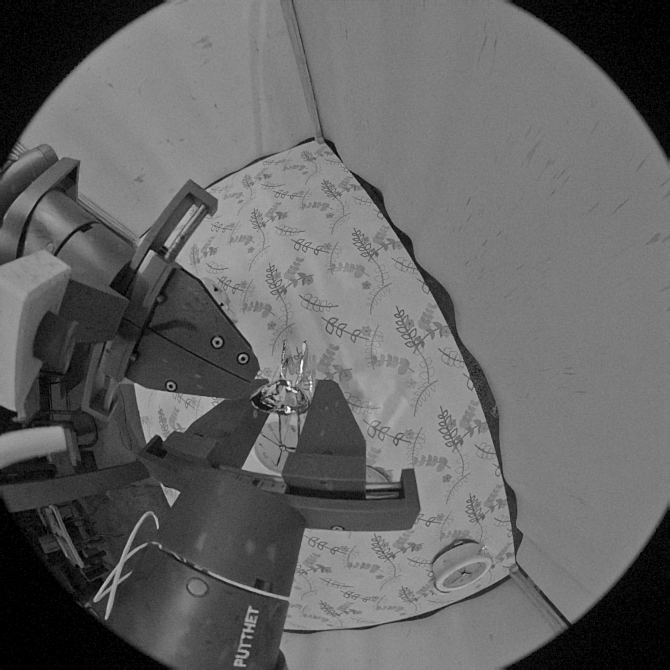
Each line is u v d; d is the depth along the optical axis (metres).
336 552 0.284
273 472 0.285
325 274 0.402
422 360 0.348
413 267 0.385
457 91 0.103
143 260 0.079
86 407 0.069
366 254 0.402
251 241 0.443
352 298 0.386
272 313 0.398
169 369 0.097
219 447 0.092
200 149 0.405
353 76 0.199
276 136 0.462
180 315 0.095
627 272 0.053
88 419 1.240
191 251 0.467
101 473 0.653
